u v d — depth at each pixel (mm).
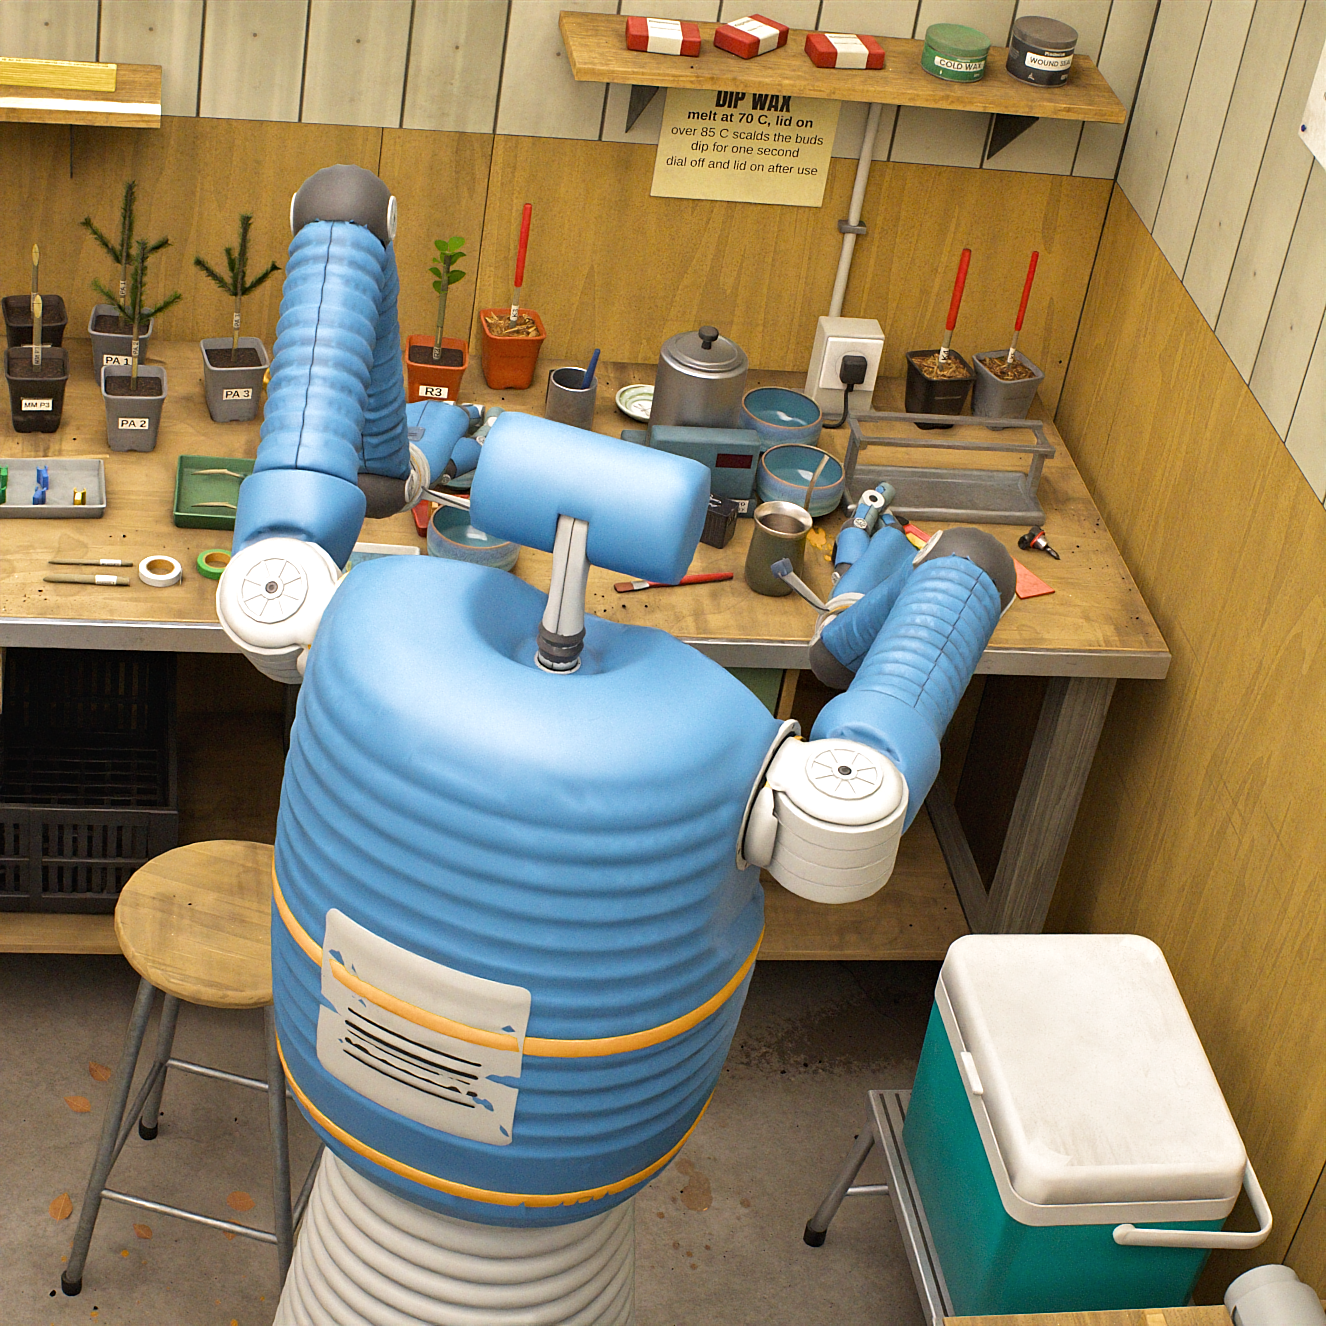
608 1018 2442
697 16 3753
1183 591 3725
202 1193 3731
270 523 2574
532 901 2357
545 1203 2592
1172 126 3791
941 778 4438
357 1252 2780
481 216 3891
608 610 3519
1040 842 3880
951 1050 3359
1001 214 4019
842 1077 4117
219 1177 3760
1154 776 3812
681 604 3556
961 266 3905
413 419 3271
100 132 3717
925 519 3815
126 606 3371
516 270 3863
